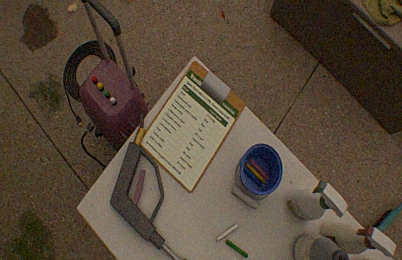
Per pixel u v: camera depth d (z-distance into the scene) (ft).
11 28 6.105
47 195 5.273
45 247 5.054
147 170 2.965
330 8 4.704
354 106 5.709
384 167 5.420
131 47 5.971
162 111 3.090
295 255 2.704
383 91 4.938
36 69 5.866
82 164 5.416
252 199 2.832
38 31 6.078
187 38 6.020
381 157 5.467
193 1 6.231
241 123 3.082
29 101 5.701
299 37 5.820
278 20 5.990
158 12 6.165
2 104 5.686
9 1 6.275
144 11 6.171
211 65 5.883
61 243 5.077
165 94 3.150
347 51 5.028
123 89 4.092
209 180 2.946
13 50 5.975
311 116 5.653
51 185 5.318
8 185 5.304
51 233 5.114
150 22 6.107
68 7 6.212
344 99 5.742
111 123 4.042
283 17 5.786
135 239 2.810
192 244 2.804
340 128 5.601
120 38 3.014
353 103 5.724
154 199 2.900
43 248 5.049
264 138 3.046
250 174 2.913
